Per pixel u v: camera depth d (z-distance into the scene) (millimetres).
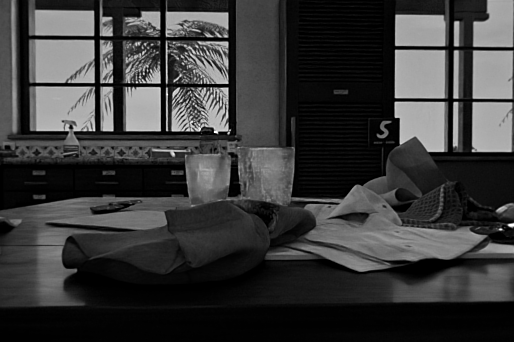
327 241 348
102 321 214
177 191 2451
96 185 2433
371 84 2476
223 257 256
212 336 216
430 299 225
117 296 230
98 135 2905
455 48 3141
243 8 2937
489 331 221
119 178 2437
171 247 245
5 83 2892
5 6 2881
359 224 433
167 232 304
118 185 2437
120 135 2911
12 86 2896
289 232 371
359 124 2492
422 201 532
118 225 499
